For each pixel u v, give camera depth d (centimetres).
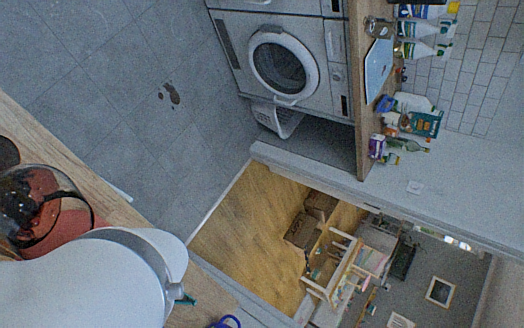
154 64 162.5
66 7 123.4
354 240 475.4
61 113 134.1
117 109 154.0
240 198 266.8
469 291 569.0
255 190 282.1
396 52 164.7
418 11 145.0
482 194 181.7
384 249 609.8
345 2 126.1
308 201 376.8
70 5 124.3
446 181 192.5
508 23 148.3
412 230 660.3
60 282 12.5
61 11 122.5
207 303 99.5
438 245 630.4
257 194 287.1
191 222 225.7
